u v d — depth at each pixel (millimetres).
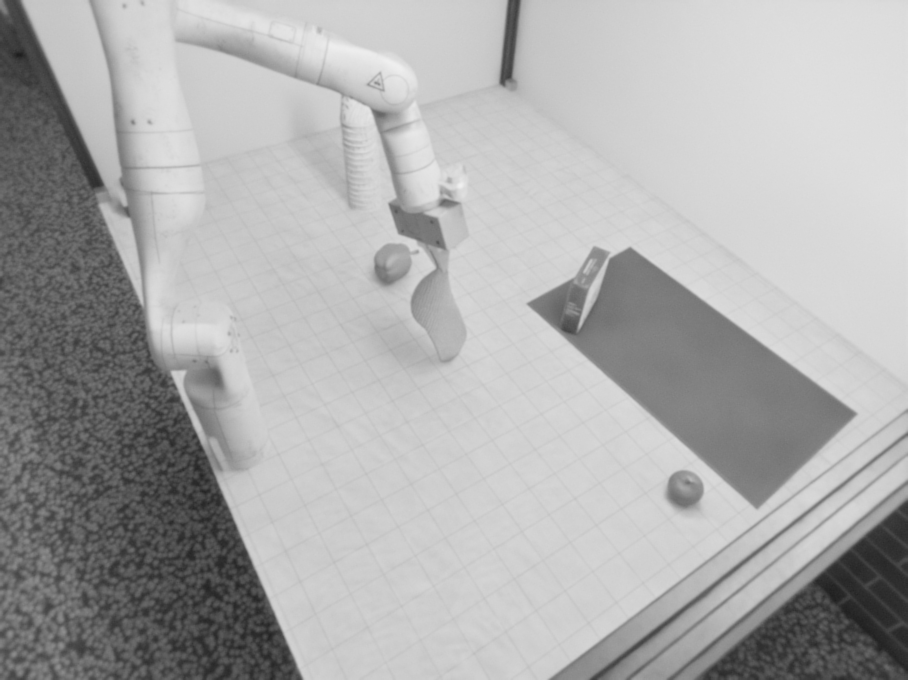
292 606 901
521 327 1286
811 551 319
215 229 1433
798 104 1214
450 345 1170
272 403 1129
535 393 1177
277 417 1110
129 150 730
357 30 1594
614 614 919
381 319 1279
